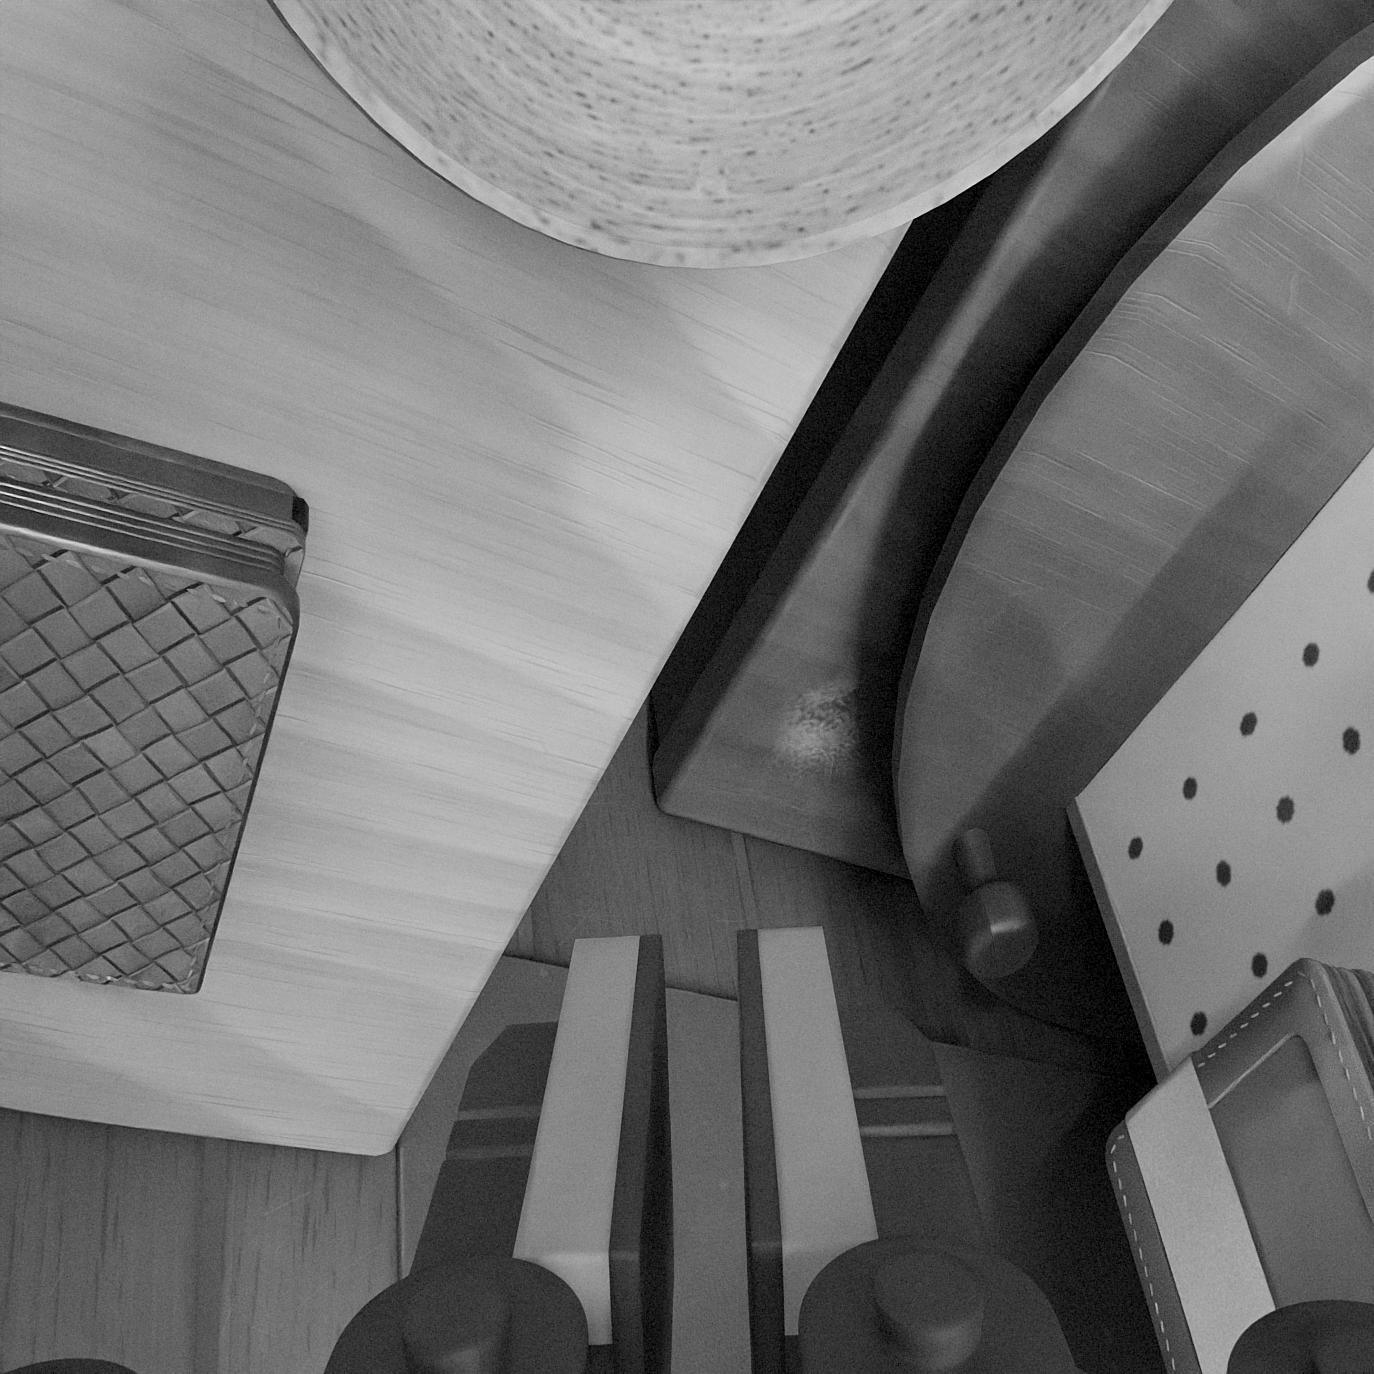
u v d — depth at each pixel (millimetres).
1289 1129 308
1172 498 383
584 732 288
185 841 252
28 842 244
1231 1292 312
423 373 227
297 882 301
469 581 256
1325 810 379
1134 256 342
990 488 374
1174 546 396
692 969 486
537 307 223
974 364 408
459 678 272
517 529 251
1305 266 341
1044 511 377
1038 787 456
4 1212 327
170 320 212
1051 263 391
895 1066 93
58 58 185
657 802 515
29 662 219
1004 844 473
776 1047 86
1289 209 330
